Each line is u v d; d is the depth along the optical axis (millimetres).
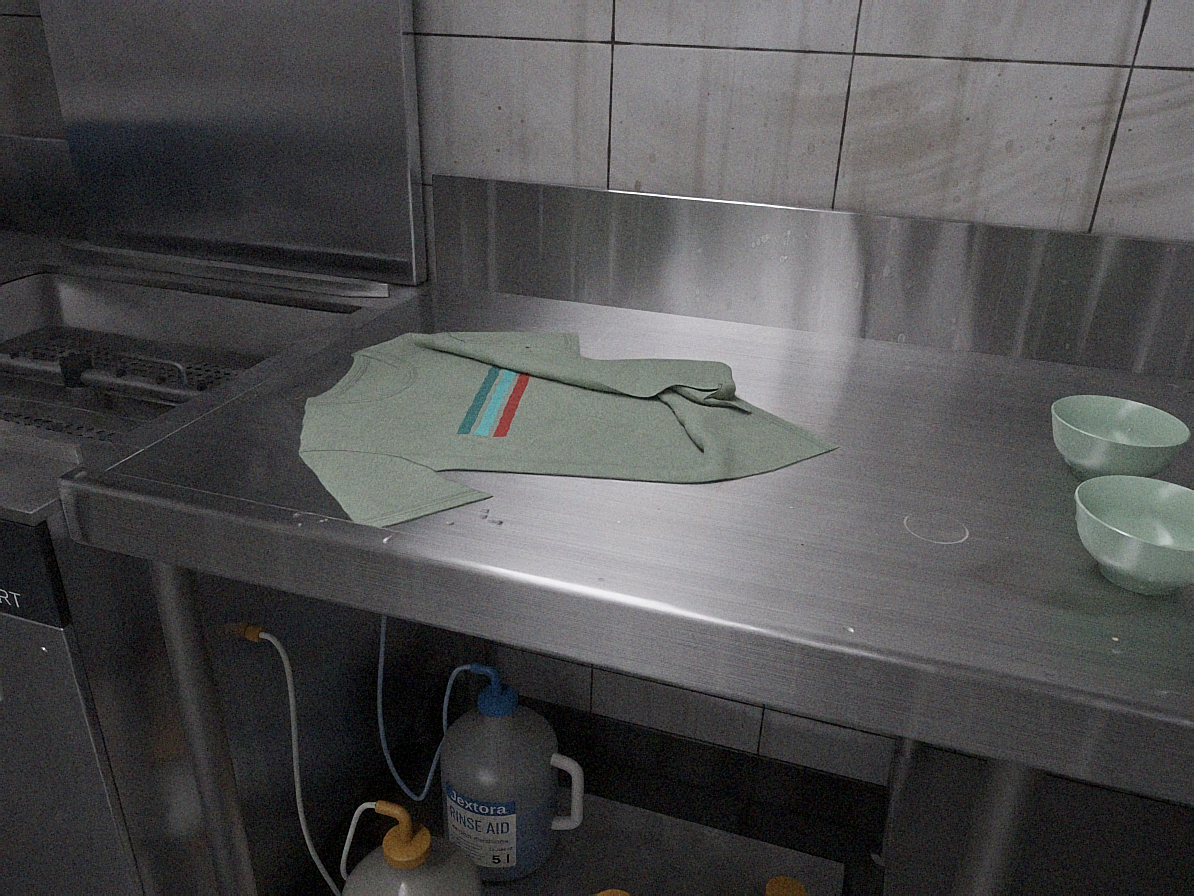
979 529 788
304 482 830
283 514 736
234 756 1099
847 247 1183
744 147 1196
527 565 680
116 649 888
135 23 1344
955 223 1133
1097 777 588
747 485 848
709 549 748
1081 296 1122
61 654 838
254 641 1099
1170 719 558
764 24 1130
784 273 1222
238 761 1108
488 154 1308
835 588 704
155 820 982
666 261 1265
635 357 1137
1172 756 566
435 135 1321
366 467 854
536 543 749
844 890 1472
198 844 1060
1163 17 1005
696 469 850
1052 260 1115
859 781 1545
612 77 1212
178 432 914
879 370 1120
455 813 1363
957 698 596
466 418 957
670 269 1268
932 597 696
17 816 980
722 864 1438
